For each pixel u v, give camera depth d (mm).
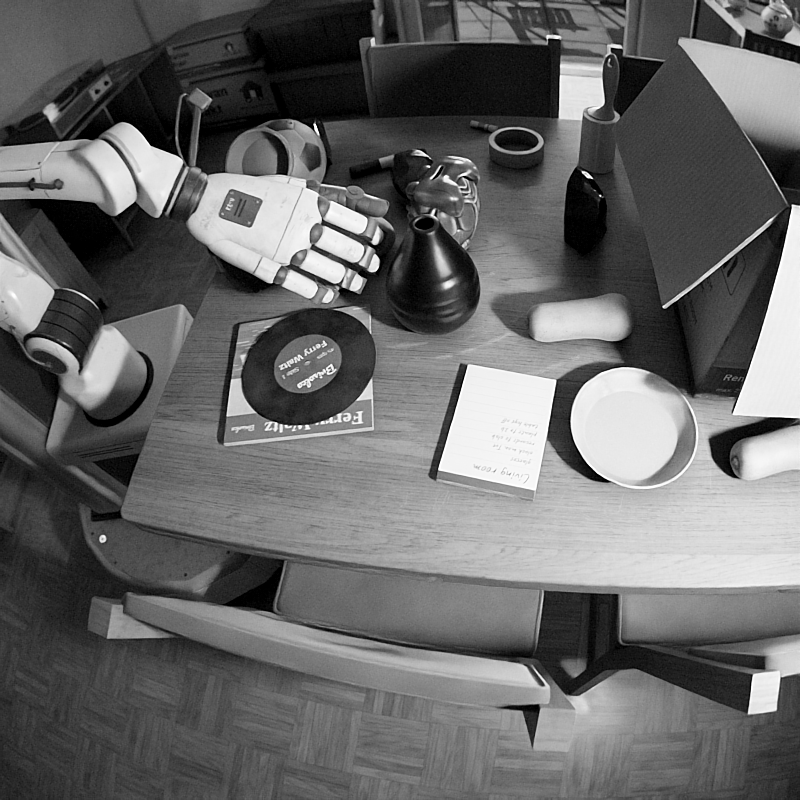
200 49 2062
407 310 599
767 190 335
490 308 664
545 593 1169
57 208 1835
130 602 404
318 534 544
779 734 860
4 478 1403
